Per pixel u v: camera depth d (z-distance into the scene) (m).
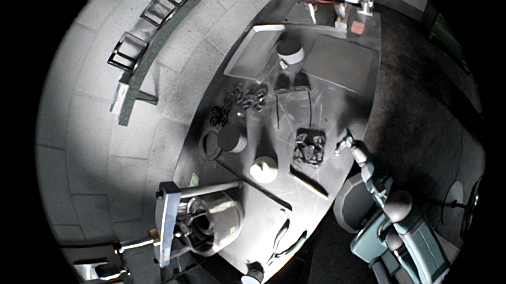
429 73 0.610
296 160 0.445
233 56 0.590
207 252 0.325
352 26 0.379
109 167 0.317
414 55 0.707
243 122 0.550
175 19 0.194
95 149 0.247
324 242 1.071
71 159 0.145
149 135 0.454
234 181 0.477
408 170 0.798
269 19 0.582
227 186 0.429
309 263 0.924
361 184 0.829
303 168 0.432
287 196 0.441
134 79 0.202
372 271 0.727
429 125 0.679
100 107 0.228
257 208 0.467
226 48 0.567
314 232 1.136
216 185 0.385
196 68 0.504
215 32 0.466
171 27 0.202
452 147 0.446
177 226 0.302
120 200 0.383
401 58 0.829
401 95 0.872
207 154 0.596
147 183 0.512
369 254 0.368
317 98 0.436
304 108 0.453
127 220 0.427
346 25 0.360
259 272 0.424
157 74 0.374
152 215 0.580
